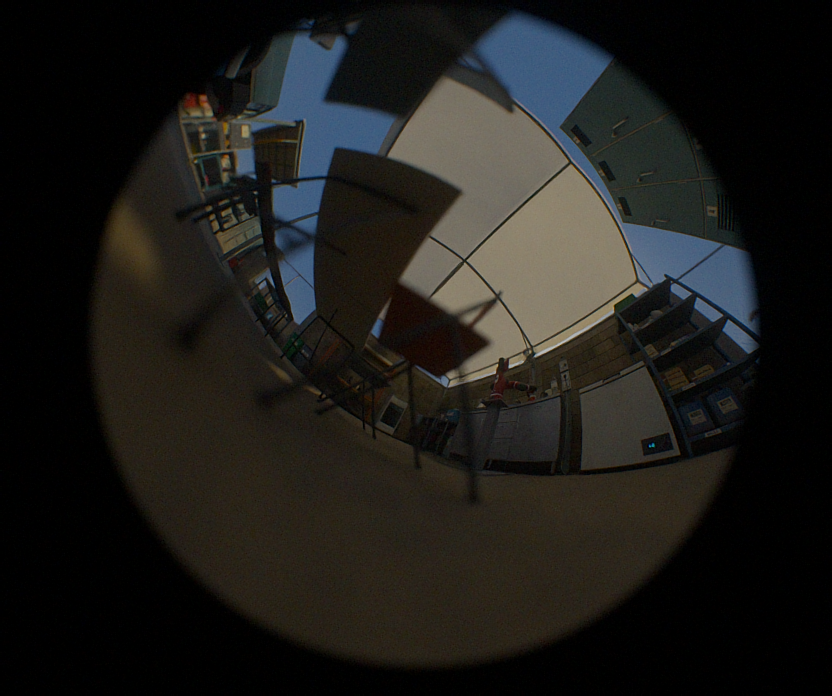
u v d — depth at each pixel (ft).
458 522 0.246
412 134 2.154
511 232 5.418
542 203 3.319
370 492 0.364
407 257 2.003
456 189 1.056
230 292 0.189
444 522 0.244
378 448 1.786
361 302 3.155
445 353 1.814
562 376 3.910
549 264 5.017
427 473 1.283
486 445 3.178
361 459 0.824
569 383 3.427
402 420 11.490
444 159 3.210
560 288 5.246
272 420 0.364
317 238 0.525
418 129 1.884
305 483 0.182
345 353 11.695
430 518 0.268
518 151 1.746
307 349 8.676
